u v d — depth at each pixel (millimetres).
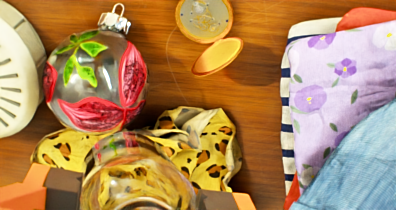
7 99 384
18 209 111
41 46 398
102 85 327
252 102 402
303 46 311
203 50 384
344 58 309
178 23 365
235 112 409
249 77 391
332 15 355
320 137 344
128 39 388
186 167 403
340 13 353
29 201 114
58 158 415
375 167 333
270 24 366
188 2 358
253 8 361
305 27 340
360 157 332
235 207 132
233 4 361
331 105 329
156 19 376
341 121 336
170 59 392
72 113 332
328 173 344
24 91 381
